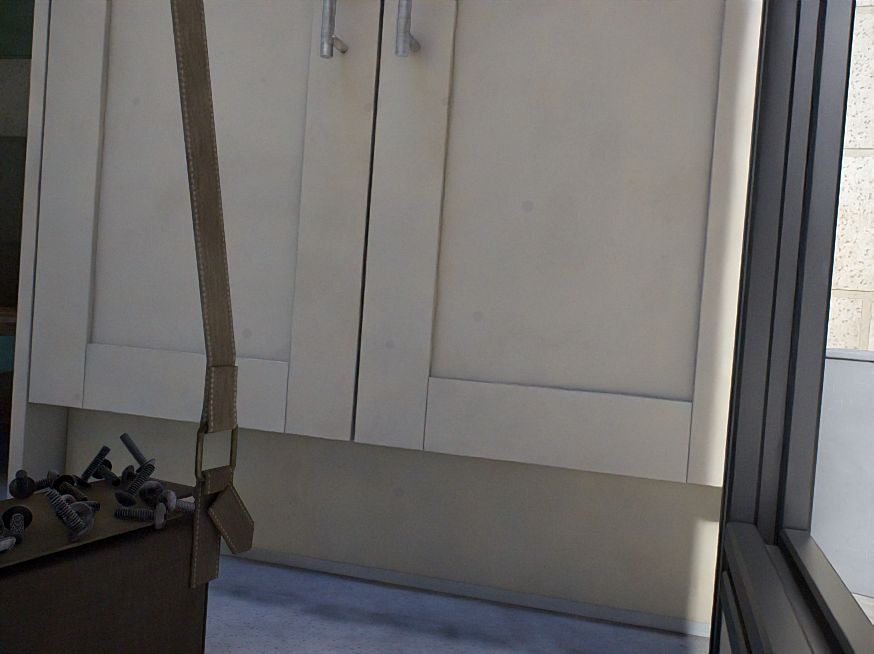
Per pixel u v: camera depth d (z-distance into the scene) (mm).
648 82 716
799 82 309
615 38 723
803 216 306
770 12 306
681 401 703
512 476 809
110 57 866
